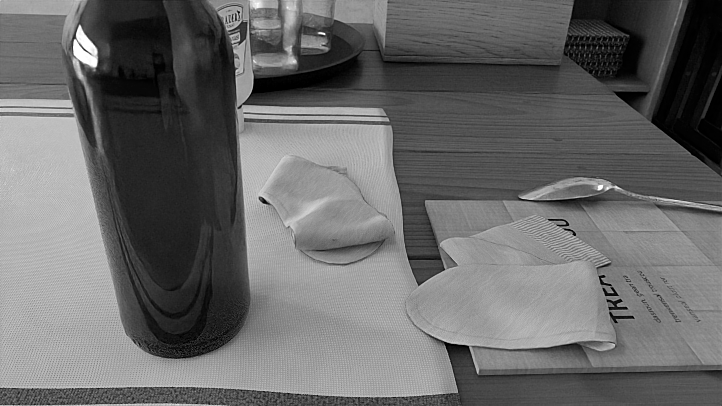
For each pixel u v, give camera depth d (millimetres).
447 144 531
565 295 321
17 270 344
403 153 510
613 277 357
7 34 785
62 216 397
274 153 498
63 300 323
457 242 368
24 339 296
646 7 1702
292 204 404
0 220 390
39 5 1831
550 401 276
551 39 748
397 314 324
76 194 424
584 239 394
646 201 444
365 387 278
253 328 310
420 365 291
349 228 371
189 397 268
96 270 347
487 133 558
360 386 278
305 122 559
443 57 751
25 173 448
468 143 535
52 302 321
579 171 494
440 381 283
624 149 539
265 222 402
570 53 1692
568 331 299
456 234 392
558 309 312
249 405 266
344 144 519
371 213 395
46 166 459
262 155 493
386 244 384
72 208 407
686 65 1970
